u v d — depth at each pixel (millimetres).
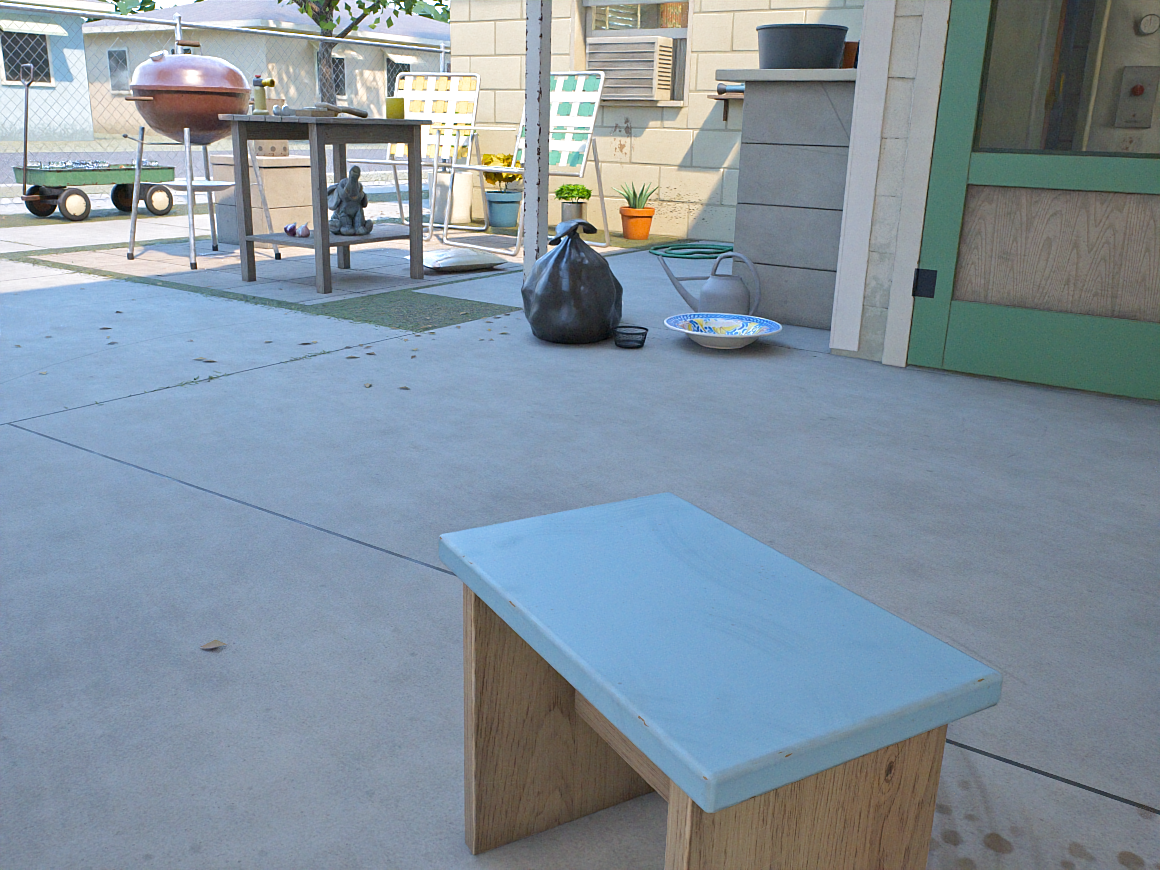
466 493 1781
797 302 3340
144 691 1149
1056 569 1535
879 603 1410
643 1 5705
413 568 1480
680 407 2357
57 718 1094
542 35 3188
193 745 1054
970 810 985
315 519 1650
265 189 4823
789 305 3358
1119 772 1050
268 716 1108
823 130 3163
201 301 3510
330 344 2906
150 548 1524
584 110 5097
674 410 2331
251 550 1527
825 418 2299
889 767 672
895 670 659
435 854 907
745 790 560
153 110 4140
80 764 1019
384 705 1135
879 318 2857
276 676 1187
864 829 677
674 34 5689
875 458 2030
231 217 5001
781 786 576
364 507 1706
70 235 5222
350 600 1378
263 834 927
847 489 1851
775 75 3162
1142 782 1035
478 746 876
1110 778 1040
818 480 1894
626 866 899
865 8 2678
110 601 1357
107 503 1693
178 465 1883
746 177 3340
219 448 1984
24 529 1580
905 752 677
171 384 2438
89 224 5737
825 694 629
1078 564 1555
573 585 767
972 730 1117
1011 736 1108
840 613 734
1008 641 1314
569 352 2886
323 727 1091
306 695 1150
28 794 972
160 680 1172
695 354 2903
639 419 2253
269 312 3348
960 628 1345
